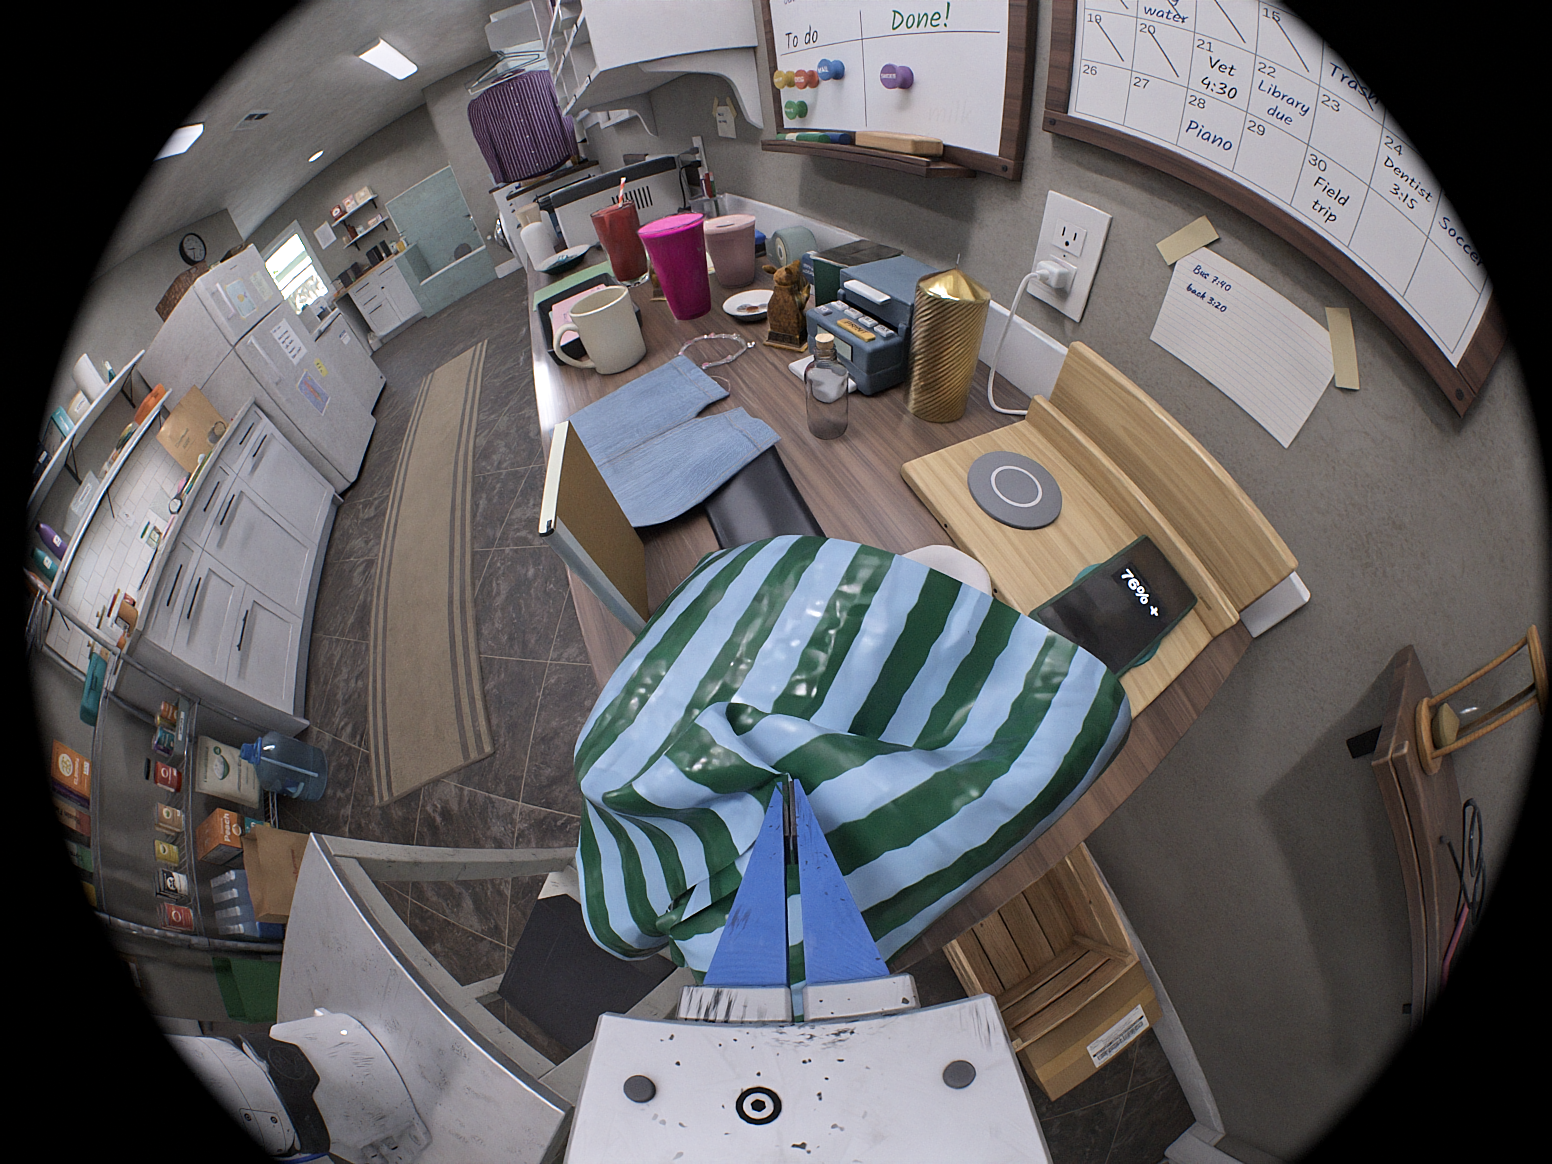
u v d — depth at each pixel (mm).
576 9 268
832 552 235
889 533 345
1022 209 291
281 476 1232
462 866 437
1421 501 77
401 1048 143
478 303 3015
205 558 692
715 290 606
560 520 205
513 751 1028
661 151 939
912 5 167
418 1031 158
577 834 917
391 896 798
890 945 158
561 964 519
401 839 893
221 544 794
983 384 433
